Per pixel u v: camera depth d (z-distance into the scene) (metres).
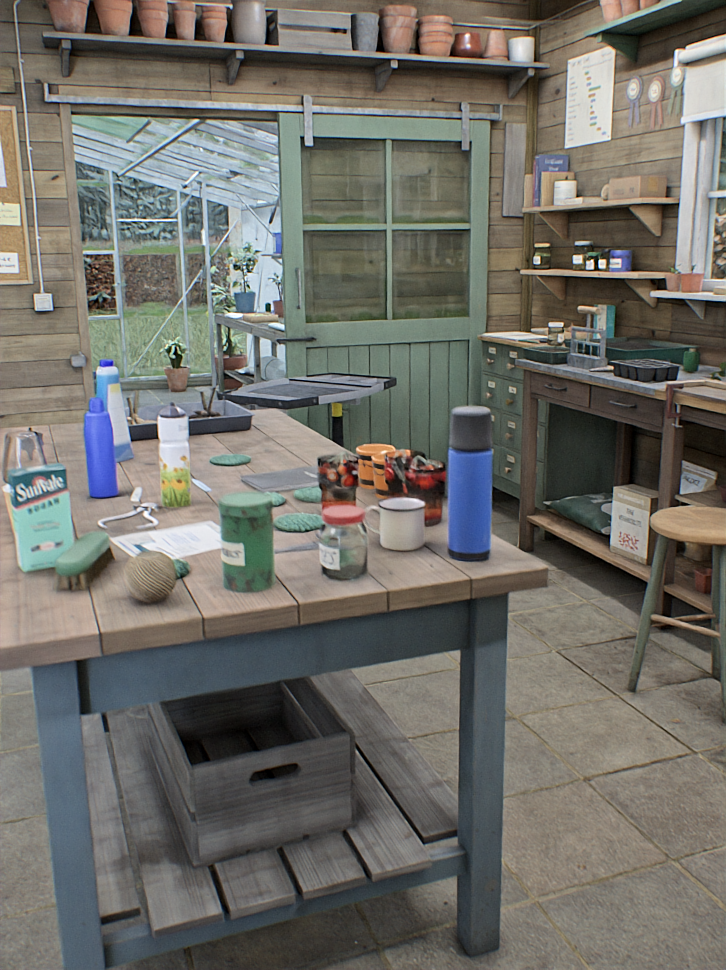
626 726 2.672
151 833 1.810
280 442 2.670
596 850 2.125
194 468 2.364
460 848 1.782
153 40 3.914
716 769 2.448
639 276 3.865
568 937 1.860
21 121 4.014
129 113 4.158
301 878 1.675
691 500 3.138
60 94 4.043
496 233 4.910
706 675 2.981
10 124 3.992
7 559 1.682
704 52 3.502
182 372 8.999
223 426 2.813
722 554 2.620
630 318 4.239
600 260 4.201
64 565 1.501
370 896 1.715
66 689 1.405
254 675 1.536
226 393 3.981
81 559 1.519
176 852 1.752
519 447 4.495
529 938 1.858
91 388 4.363
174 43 3.945
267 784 1.723
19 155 4.025
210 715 2.138
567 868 2.066
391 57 4.280
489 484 1.618
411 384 4.883
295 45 4.128
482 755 1.708
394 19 4.289
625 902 1.957
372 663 1.609
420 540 1.708
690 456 3.946
